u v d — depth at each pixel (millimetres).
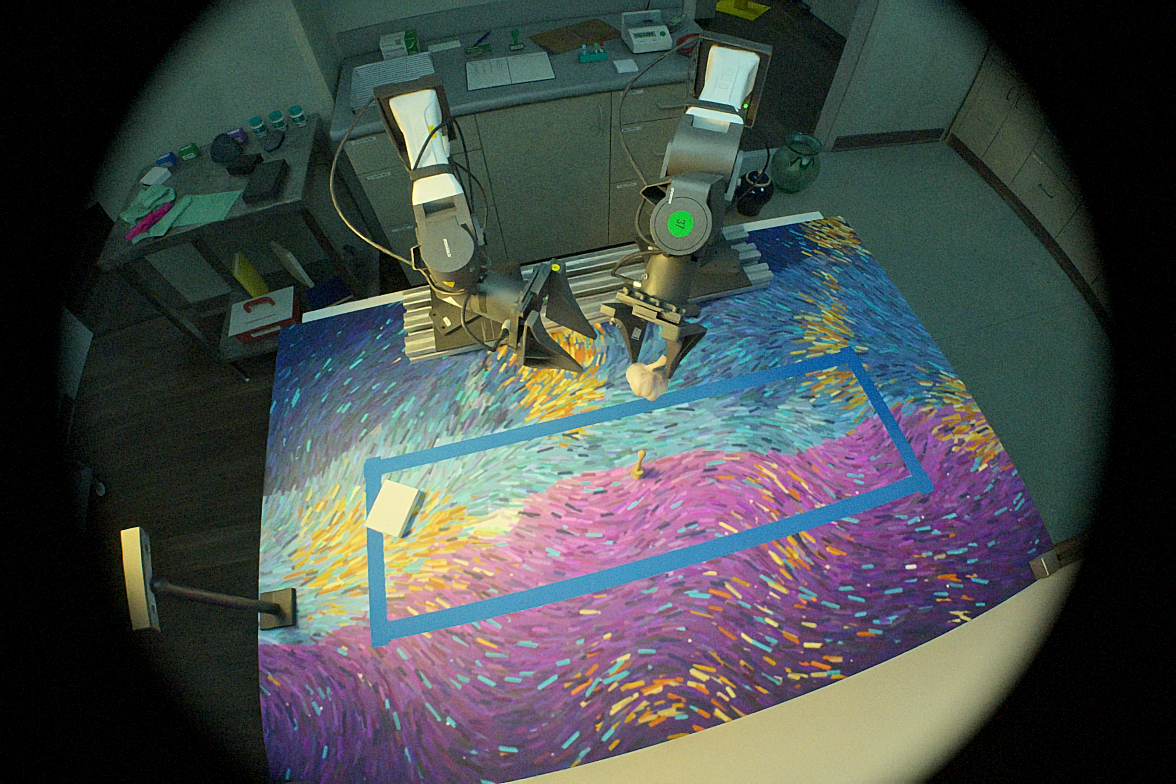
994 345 1982
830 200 2495
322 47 1509
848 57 2278
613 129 1676
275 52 1355
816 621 668
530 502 776
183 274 1963
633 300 499
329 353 943
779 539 734
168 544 1604
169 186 1385
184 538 1619
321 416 868
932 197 2519
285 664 647
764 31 3667
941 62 2301
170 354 2075
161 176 1387
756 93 596
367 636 672
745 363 905
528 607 693
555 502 775
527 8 1718
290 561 729
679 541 738
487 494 785
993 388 1867
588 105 1572
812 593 689
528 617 686
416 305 962
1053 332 2014
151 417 1896
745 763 421
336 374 916
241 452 1805
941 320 2059
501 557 732
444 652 661
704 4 3466
